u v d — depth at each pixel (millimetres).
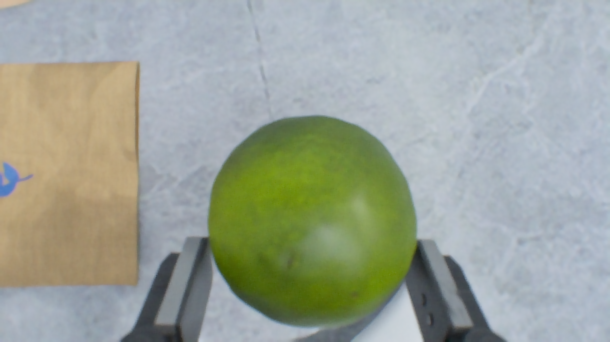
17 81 281
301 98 289
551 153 291
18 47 286
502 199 287
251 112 287
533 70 296
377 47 293
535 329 280
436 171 287
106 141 278
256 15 293
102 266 273
